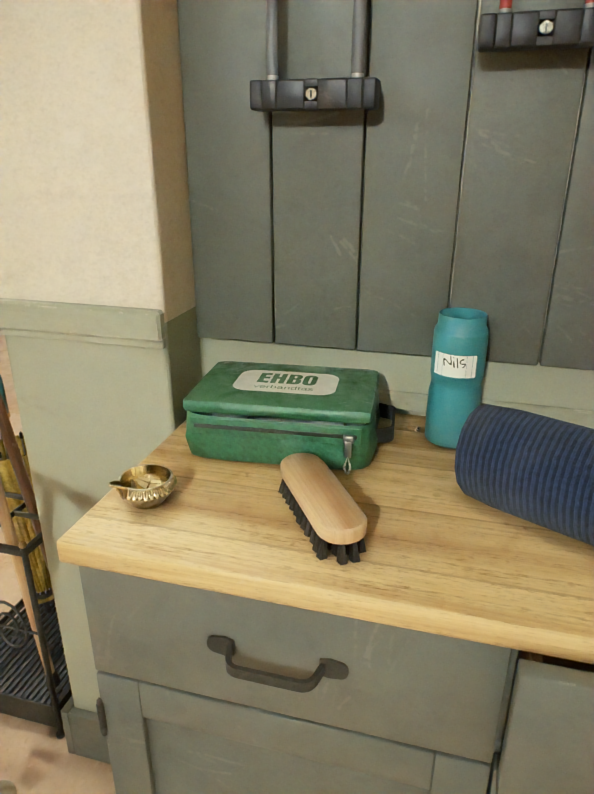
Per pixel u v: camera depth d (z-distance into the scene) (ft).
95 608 2.182
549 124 2.399
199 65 2.663
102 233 2.715
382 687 1.961
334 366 3.081
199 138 2.780
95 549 2.022
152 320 2.751
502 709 1.957
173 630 2.118
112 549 2.013
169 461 2.582
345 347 2.966
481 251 2.639
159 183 2.622
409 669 1.904
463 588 1.839
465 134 2.542
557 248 2.598
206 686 2.179
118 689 2.315
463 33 2.363
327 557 1.977
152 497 2.168
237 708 2.180
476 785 2.011
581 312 2.624
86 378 3.030
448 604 1.774
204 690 2.189
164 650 2.167
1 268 2.923
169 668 2.195
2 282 2.951
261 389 2.601
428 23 2.382
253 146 2.730
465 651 1.822
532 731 1.722
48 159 2.652
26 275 2.901
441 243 2.671
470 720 1.915
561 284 2.604
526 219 2.546
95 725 3.958
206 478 2.450
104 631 2.214
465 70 2.407
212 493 2.343
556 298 2.629
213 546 2.029
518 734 1.739
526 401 2.889
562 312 2.644
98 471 3.233
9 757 4.119
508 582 1.865
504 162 2.490
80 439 3.184
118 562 2.012
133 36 2.369
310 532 2.074
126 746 2.432
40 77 2.527
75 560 2.062
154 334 2.775
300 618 1.945
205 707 2.223
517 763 1.780
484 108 2.438
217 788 2.417
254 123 2.692
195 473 2.487
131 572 2.013
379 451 2.676
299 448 2.476
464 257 2.667
